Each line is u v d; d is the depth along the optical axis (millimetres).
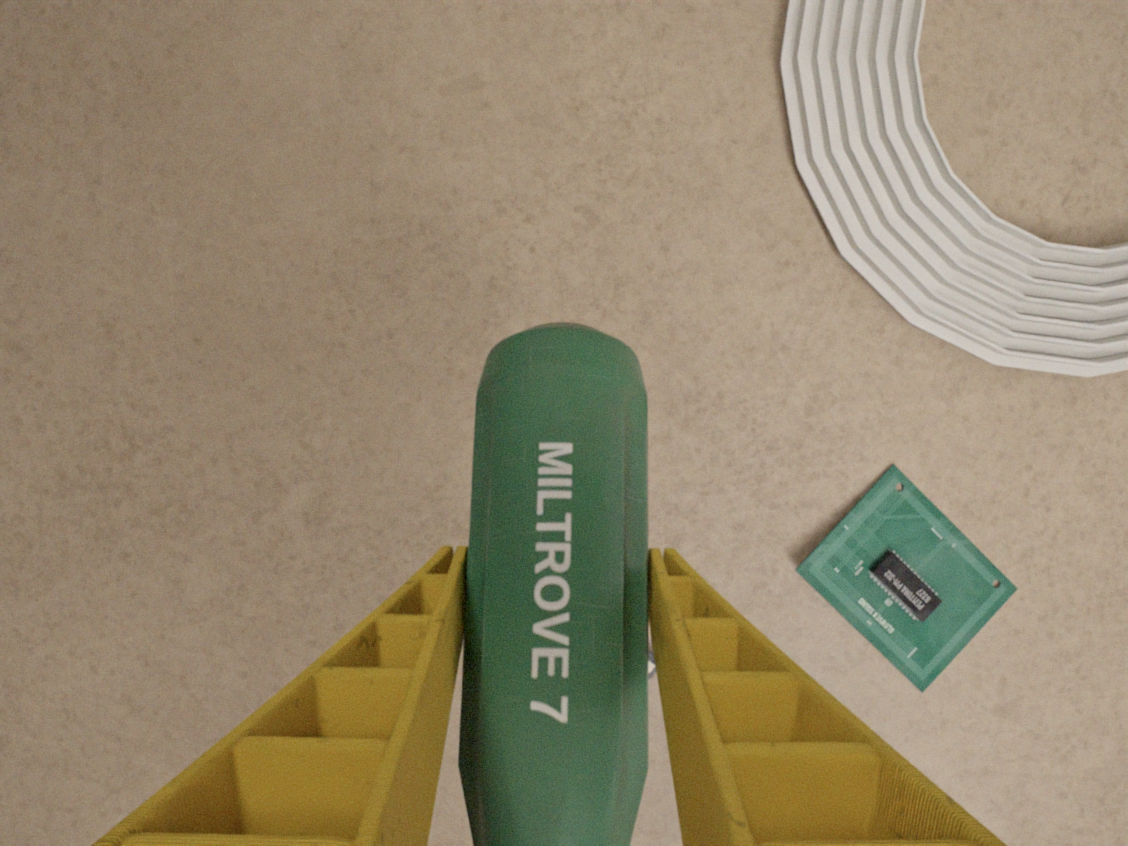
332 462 416
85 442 416
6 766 440
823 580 410
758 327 405
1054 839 437
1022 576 419
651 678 428
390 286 405
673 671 106
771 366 407
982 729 429
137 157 398
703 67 390
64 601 427
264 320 408
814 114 382
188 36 391
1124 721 428
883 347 405
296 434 414
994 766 432
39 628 429
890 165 384
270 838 68
